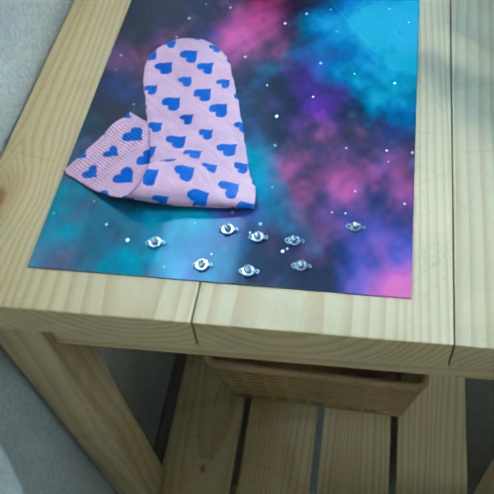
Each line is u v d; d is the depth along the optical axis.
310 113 0.619
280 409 1.064
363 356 0.523
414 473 1.014
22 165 0.582
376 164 0.588
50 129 0.605
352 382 0.924
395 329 0.503
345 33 0.680
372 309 0.512
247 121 0.612
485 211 0.564
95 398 0.718
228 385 1.026
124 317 0.505
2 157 0.586
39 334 0.587
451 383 1.093
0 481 0.642
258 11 0.696
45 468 0.736
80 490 0.839
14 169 0.579
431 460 1.025
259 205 0.561
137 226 0.547
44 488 0.737
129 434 0.839
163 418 1.174
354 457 1.025
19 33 0.615
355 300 0.516
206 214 0.555
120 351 0.945
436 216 0.561
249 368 0.931
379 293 0.518
